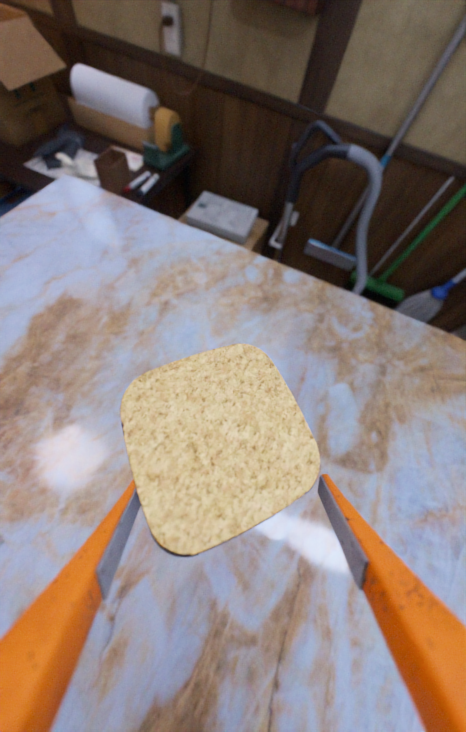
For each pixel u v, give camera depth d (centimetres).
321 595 32.0
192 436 12.5
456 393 48.2
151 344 44.4
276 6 72.1
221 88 91.3
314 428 41.5
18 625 7.1
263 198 118.8
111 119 96.4
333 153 77.0
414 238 107.1
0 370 39.1
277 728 26.6
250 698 27.3
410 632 7.0
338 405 43.9
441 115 76.5
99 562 8.9
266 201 119.4
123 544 10.7
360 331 51.9
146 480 11.4
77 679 26.3
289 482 12.2
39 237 51.8
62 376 39.9
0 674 6.1
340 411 43.4
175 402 13.2
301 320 51.1
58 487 33.4
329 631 30.6
